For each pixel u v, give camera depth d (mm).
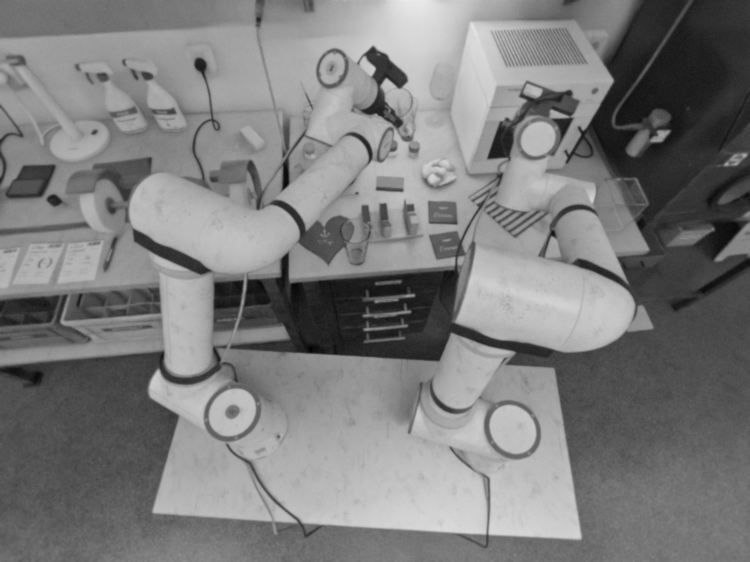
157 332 1639
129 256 1170
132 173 1323
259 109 1508
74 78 1322
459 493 911
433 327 2051
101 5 1142
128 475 1684
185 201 580
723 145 1012
